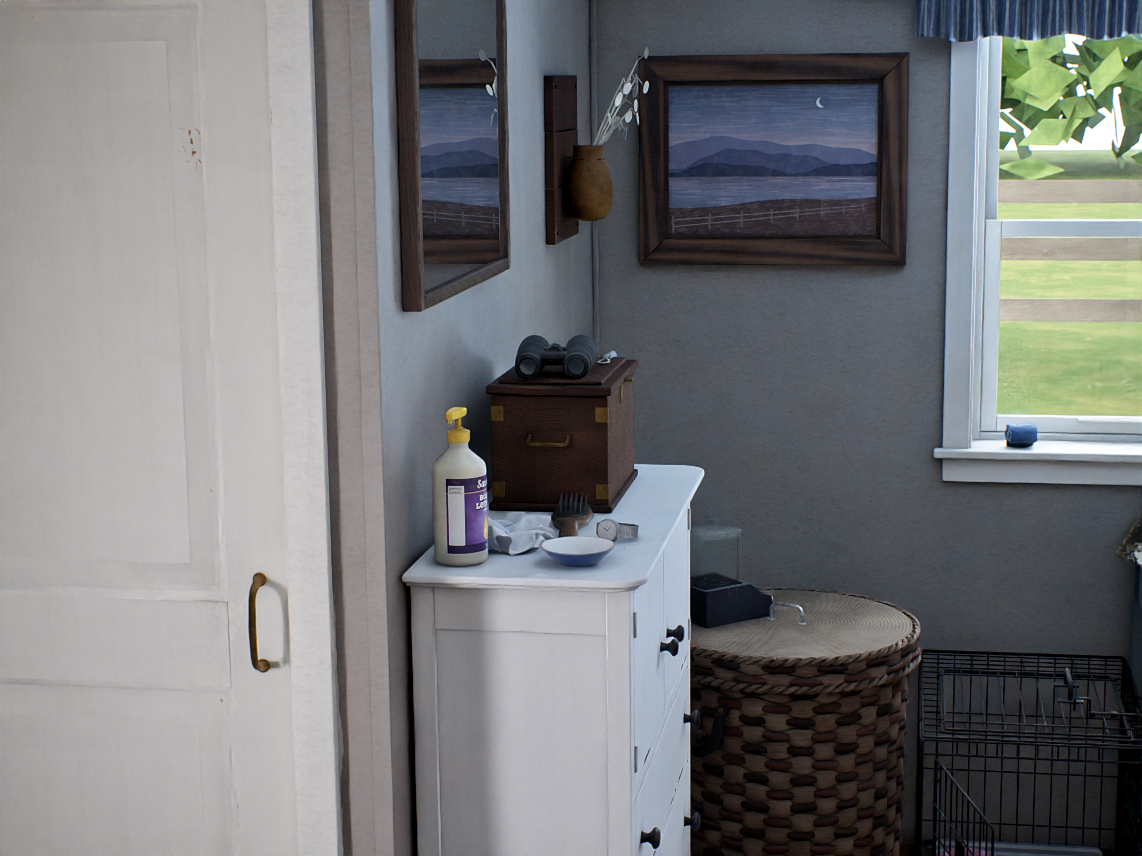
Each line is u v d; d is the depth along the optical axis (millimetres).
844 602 4232
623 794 2837
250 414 2780
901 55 4253
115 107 2736
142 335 2788
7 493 2866
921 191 4321
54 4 2725
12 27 2746
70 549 2865
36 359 2822
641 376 4500
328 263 2669
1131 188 11124
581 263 4318
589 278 4428
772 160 4353
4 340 2825
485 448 3374
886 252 4332
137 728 2897
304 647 2758
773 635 3989
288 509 2727
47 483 2853
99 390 2814
